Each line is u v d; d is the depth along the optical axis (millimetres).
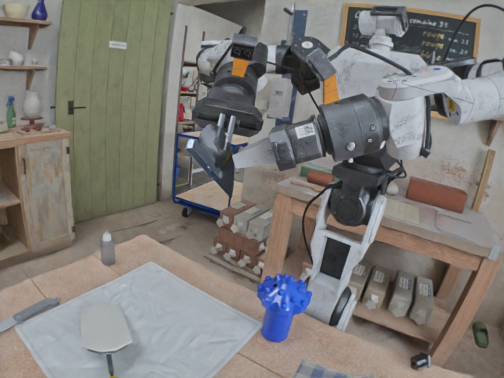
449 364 1294
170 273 707
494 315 1561
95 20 2014
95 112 2290
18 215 1739
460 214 1436
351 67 658
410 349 1438
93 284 616
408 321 1468
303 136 385
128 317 539
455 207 1457
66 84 2014
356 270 1755
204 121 515
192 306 604
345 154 393
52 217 1857
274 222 1623
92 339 397
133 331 506
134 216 2754
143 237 860
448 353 1182
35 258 1832
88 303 552
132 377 407
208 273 733
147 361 445
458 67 553
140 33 2374
